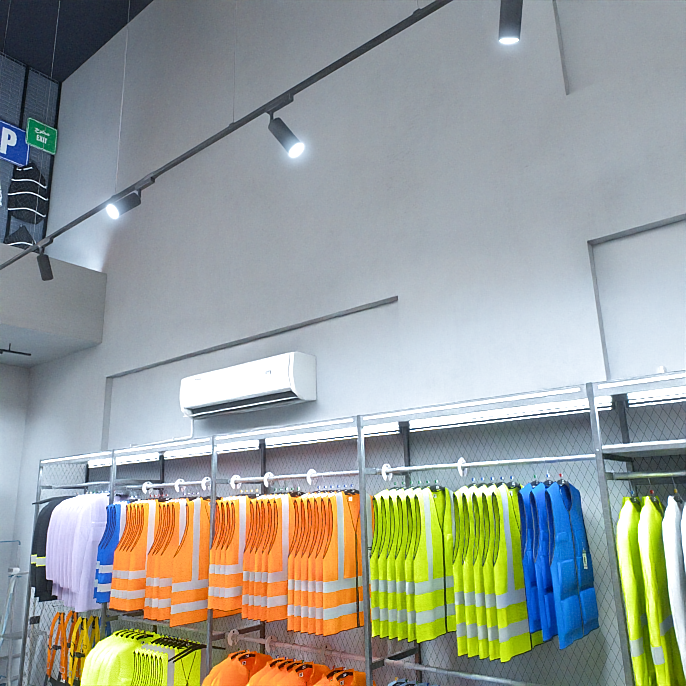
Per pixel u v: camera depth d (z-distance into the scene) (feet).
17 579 19.876
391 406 11.936
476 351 10.712
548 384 9.780
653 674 6.883
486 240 10.991
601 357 9.328
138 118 20.346
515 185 10.818
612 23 10.450
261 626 12.524
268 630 12.606
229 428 14.889
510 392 10.168
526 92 11.021
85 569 14.264
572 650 8.752
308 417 13.287
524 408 9.395
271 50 16.244
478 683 9.622
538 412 9.650
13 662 19.061
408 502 9.136
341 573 9.898
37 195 22.938
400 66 13.131
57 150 24.215
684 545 6.493
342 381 12.855
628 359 9.290
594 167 9.950
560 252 10.056
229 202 16.204
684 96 9.249
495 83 11.485
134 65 21.250
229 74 17.325
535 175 10.603
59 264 18.533
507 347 10.350
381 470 10.173
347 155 13.672
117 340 18.594
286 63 15.722
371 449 11.773
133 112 20.654
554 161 10.422
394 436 11.488
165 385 16.943
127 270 18.979
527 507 8.040
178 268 17.182
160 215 18.322
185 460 15.395
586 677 8.655
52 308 18.105
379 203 12.798
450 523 9.557
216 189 16.698
